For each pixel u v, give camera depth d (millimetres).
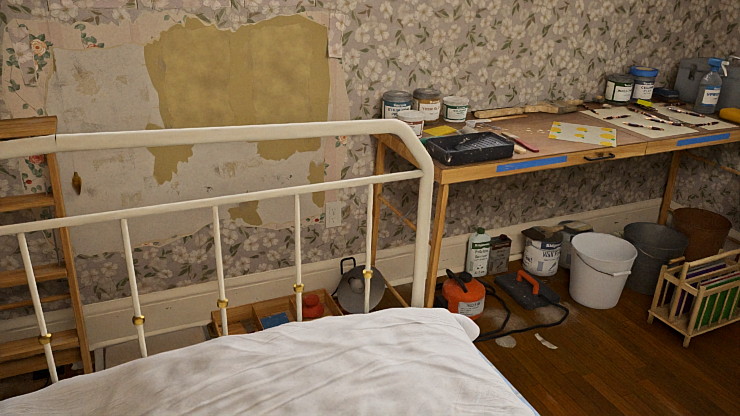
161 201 2187
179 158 2152
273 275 2485
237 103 2159
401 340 1056
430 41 2377
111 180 2085
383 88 2373
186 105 2089
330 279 2607
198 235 2297
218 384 921
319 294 2574
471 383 964
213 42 2043
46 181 2000
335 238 2558
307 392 900
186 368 973
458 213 2782
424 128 2304
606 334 2459
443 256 2822
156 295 2311
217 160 2212
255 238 2402
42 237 2065
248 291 2462
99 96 1965
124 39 1929
